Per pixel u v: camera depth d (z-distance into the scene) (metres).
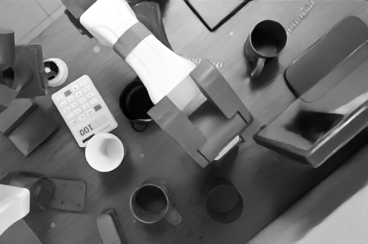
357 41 0.830
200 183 0.840
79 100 0.840
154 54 0.425
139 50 0.433
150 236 0.839
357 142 0.832
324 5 0.848
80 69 0.861
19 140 0.855
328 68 0.829
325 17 0.846
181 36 0.856
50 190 0.812
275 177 0.835
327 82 0.654
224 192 0.835
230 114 0.430
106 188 0.847
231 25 0.853
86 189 0.845
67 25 0.866
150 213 0.818
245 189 0.836
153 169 0.845
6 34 0.546
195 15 0.857
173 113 0.394
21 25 1.620
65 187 0.840
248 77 0.847
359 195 0.646
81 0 0.489
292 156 0.483
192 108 0.848
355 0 0.846
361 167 0.745
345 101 0.476
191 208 0.839
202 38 0.854
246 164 0.839
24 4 1.623
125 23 0.453
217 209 0.834
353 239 0.540
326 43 0.832
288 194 0.833
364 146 0.835
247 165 0.838
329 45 0.832
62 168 0.852
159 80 0.412
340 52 0.830
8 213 0.645
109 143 0.850
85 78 0.847
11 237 1.582
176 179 0.842
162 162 0.845
